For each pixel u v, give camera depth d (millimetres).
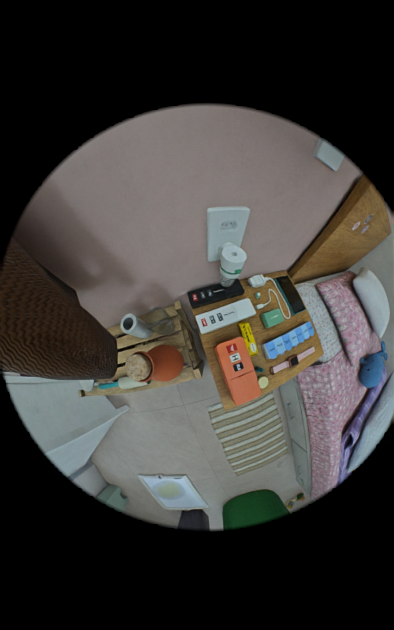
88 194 55
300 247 285
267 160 69
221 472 479
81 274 148
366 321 270
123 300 282
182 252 217
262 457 515
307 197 121
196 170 83
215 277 340
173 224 153
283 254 308
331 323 383
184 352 347
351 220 121
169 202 117
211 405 690
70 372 61
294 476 367
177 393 714
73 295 136
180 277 289
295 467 406
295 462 425
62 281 121
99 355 102
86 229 92
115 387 300
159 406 677
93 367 89
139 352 165
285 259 338
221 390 278
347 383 290
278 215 170
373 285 216
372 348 322
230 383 227
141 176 70
